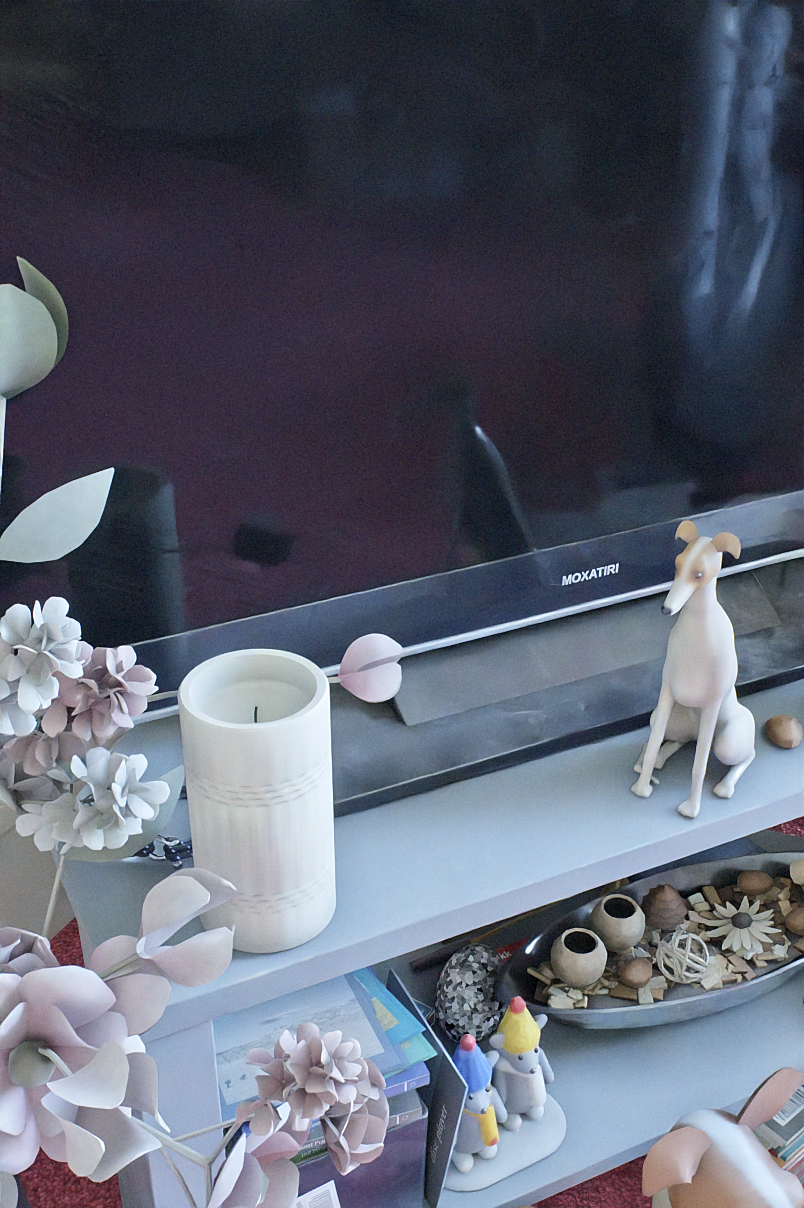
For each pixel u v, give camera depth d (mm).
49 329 598
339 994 924
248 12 680
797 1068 1057
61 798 650
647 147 819
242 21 681
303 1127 623
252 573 831
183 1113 758
